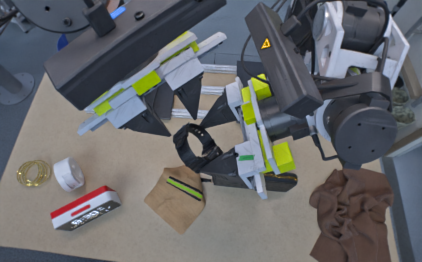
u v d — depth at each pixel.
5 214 0.578
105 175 0.638
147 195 0.615
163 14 0.139
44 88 0.757
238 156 0.291
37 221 0.575
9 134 1.498
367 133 0.211
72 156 0.658
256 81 0.350
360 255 0.560
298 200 0.624
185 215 0.597
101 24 0.128
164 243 0.570
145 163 0.657
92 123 0.270
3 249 1.192
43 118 0.708
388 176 1.441
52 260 1.182
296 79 0.185
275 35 0.211
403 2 1.253
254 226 0.594
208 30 1.946
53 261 1.181
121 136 0.690
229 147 0.685
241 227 0.592
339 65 0.233
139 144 0.681
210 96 0.756
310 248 0.571
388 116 0.201
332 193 0.594
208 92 0.752
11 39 1.888
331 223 0.577
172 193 0.607
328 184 0.634
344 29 0.240
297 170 0.660
